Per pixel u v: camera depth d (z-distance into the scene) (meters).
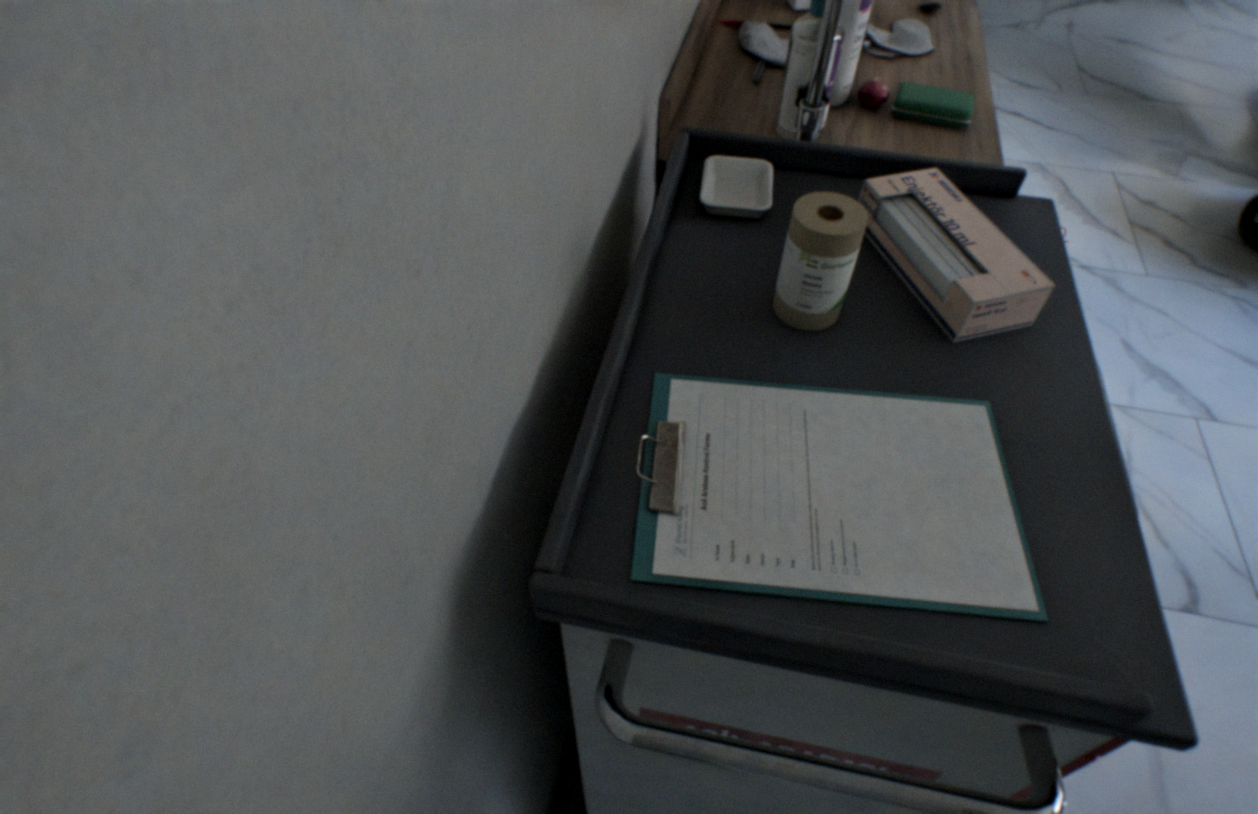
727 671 0.635
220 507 0.283
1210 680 1.493
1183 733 0.512
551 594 0.540
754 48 1.258
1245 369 2.054
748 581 0.579
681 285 0.810
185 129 0.233
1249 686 1.486
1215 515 1.745
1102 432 0.684
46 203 0.193
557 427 0.815
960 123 1.109
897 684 0.535
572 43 0.610
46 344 0.200
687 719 0.750
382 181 0.356
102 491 0.227
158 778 0.277
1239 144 2.812
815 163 0.945
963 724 0.617
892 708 0.622
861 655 0.512
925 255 0.777
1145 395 1.988
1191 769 1.384
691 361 0.736
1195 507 1.759
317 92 0.294
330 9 0.293
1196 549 1.686
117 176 0.212
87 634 0.232
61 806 0.235
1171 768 1.385
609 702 0.581
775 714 0.689
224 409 0.275
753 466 0.650
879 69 1.243
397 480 0.435
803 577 0.582
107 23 0.201
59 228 0.198
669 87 1.070
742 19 1.365
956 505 0.626
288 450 0.320
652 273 0.823
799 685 0.626
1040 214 0.903
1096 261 2.355
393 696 0.490
